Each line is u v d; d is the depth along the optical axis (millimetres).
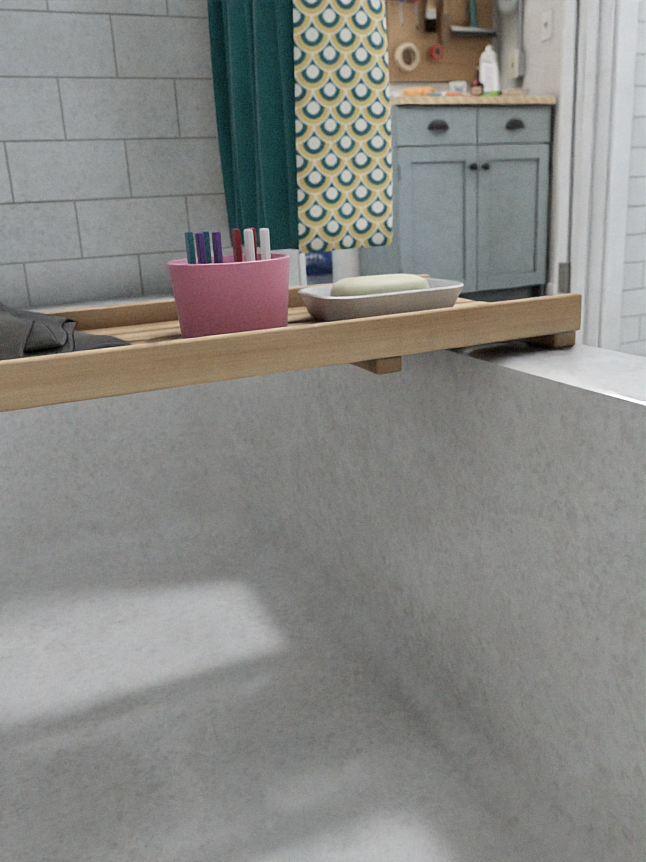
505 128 3349
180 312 559
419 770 623
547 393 506
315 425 871
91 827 585
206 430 1051
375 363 520
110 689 752
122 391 449
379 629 789
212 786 620
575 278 2222
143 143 1050
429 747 648
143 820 589
